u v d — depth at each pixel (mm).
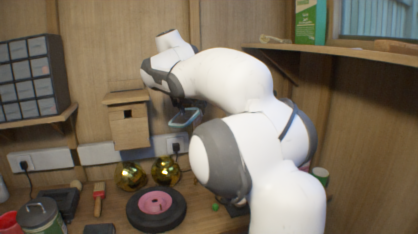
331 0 727
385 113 617
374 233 658
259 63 308
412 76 499
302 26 751
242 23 983
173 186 962
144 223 687
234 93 303
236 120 287
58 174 967
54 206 600
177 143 1026
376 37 605
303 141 295
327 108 881
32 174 924
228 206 811
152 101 991
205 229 716
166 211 741
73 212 739
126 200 863
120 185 862
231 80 301
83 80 869
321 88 882
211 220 758
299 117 314
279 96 1182
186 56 575
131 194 903
